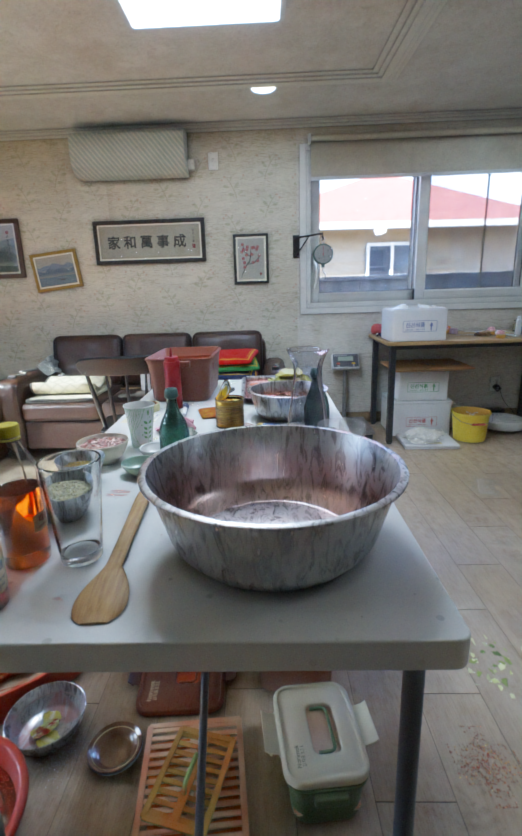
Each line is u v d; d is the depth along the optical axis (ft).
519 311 11.932
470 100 10.121
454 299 11.897
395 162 11.036
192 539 1.899
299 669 1.750
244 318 12.154
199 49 7.582
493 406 12.583
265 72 8.474
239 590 2.022
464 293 11.907
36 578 2.155
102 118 10.453
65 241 11.778
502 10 6.766
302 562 1.825
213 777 3.491
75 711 4.131
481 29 7.261
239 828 3.241
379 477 2.430
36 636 1.790
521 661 4.601
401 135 10.781
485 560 6.274
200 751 2.464
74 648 1.752
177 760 3.516
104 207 11.549
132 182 11.387
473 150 10.929
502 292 11.877
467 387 12.469
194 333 12.286
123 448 3.534
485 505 7.799
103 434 3.754
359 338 12.210
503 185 11.632
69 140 10.550
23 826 3.317
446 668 1.732
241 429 2.888
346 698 3.734
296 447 2.880
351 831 3.221
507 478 8.824
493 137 10.857
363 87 9.264
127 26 6.493
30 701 4.133
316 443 2.828
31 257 11.815
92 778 3.629
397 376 11.276
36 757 3.808
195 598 1.979
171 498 2.483
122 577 2.092
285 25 6.967
